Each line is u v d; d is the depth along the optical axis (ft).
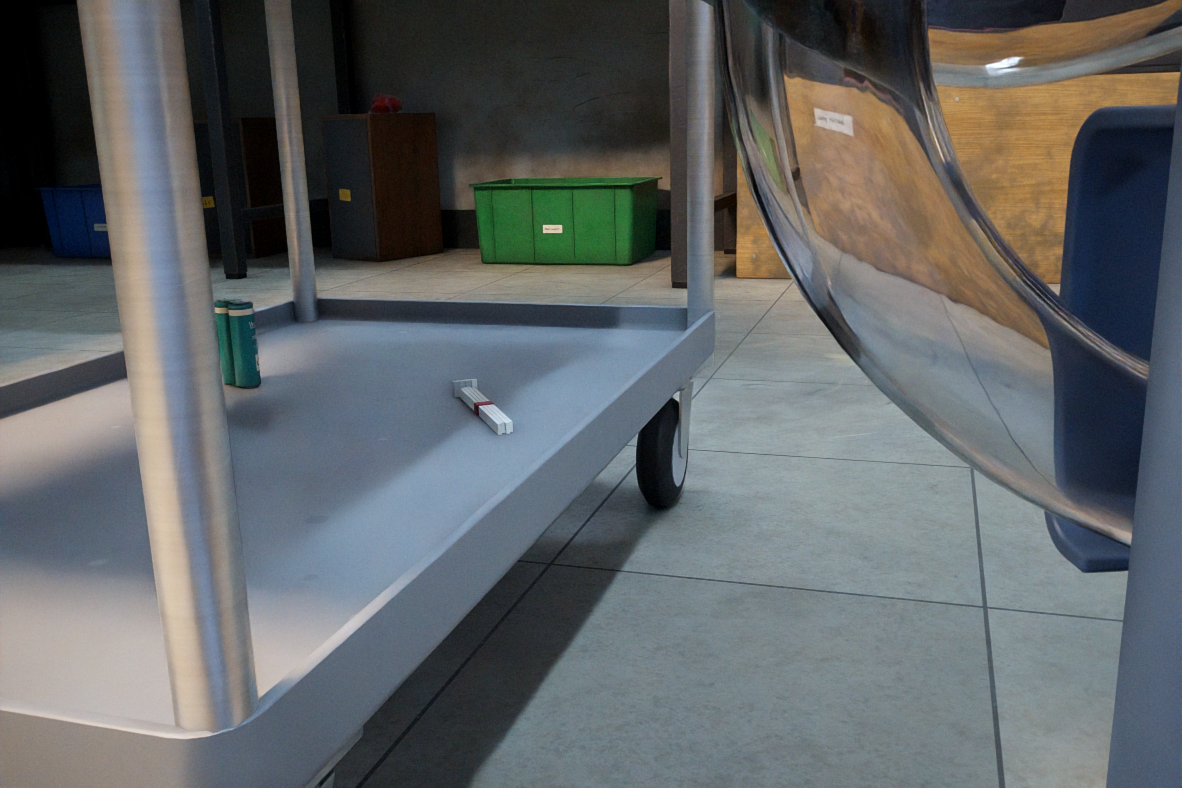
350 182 9.390
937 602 2.574
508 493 1.702
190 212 0.947
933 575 2.725
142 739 1.051
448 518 1.800
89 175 11.299
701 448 3.826
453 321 3.576
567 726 2.087
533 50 9.592
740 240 7.793
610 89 9.475
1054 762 1.931
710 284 3.241
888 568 2.774
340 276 8.528
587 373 2.812
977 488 3.346
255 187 9.808
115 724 1.061
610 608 2.588
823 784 1.885
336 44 9.869
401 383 2.756
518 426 2.336
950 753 1.966
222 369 2.778
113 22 0.885
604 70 9.450
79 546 1.720
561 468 1.944
